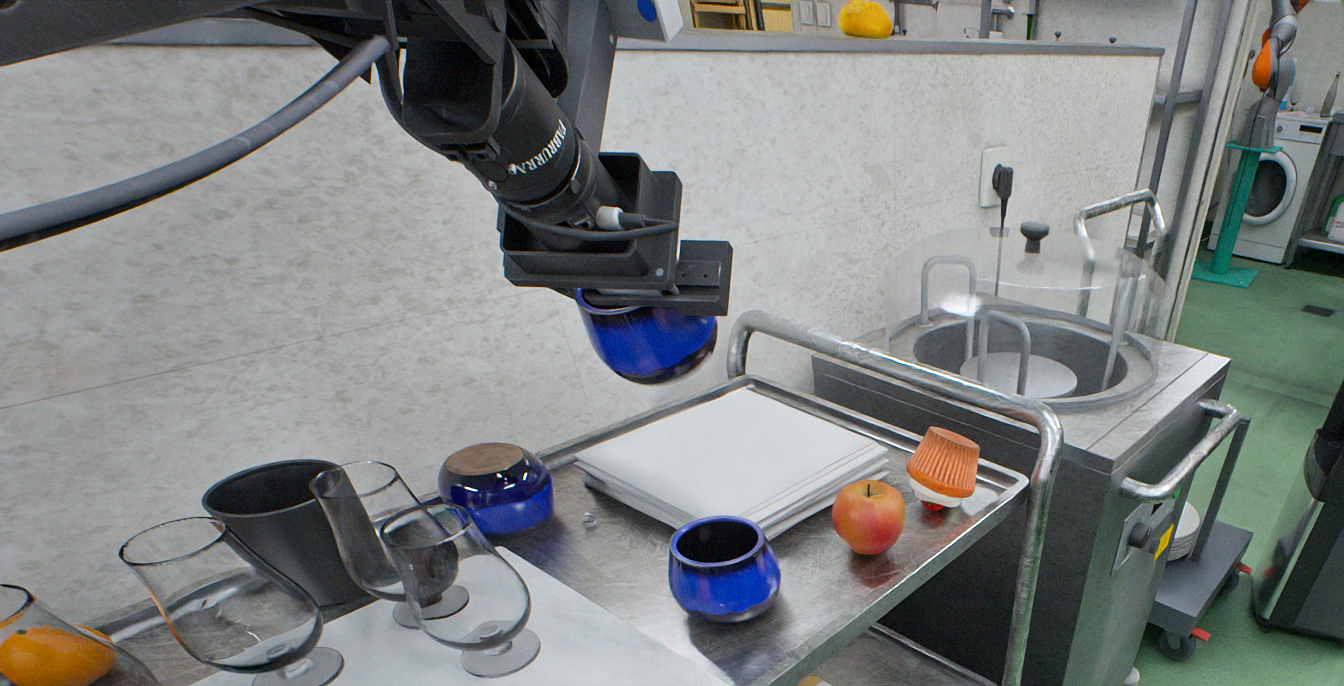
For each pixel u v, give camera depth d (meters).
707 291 0.429
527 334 0.729
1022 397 0.724
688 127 0.775
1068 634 1.035
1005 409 0.730
